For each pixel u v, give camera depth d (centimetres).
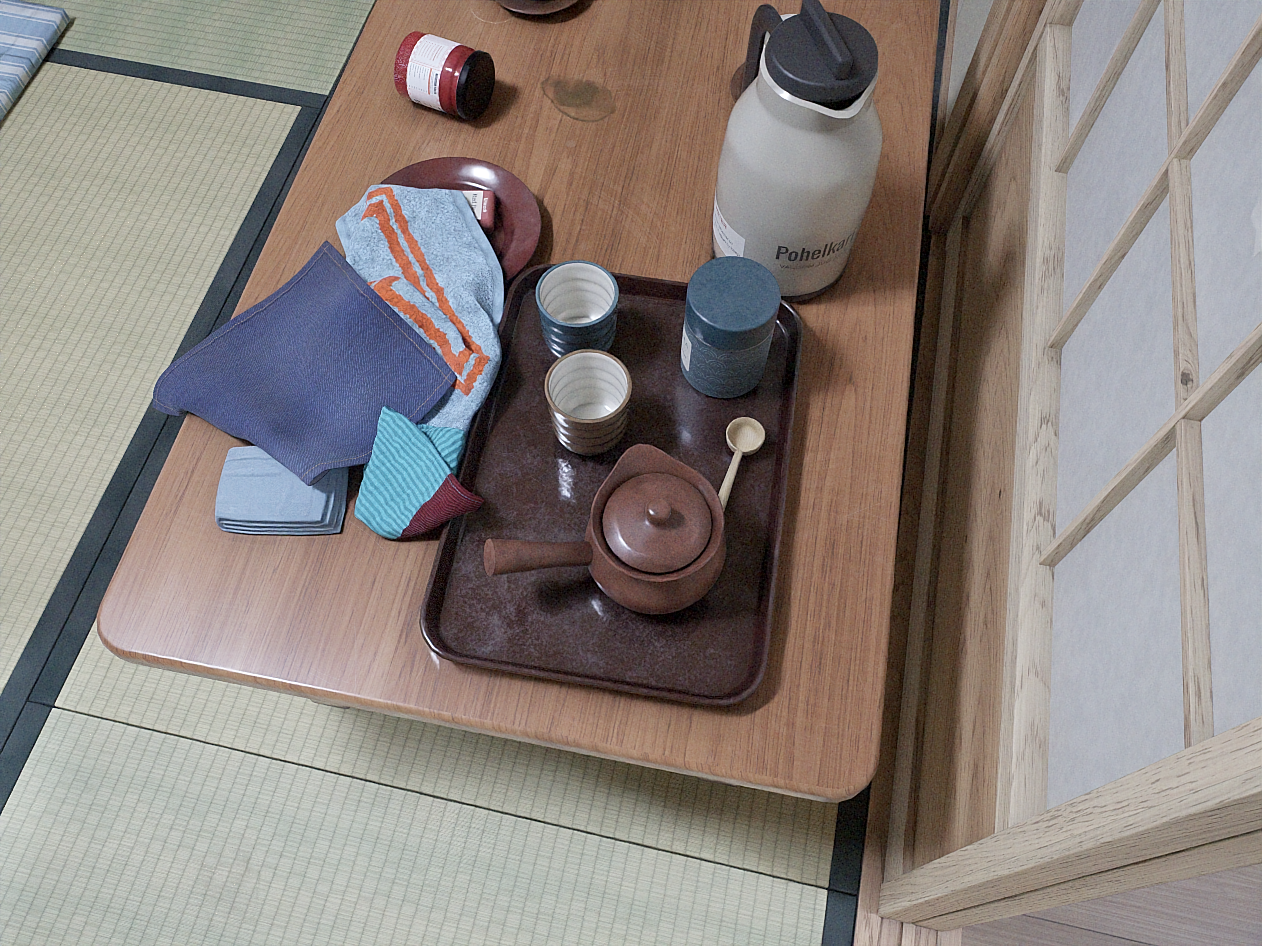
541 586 79.1
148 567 80.0
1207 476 55.7
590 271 85.2
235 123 146.6
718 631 77.6
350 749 106.3
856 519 82.7
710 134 101.9
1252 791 40.7
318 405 85.1
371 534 81.6
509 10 109.8
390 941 98.0
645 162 100.1
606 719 75.0
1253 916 100.0
